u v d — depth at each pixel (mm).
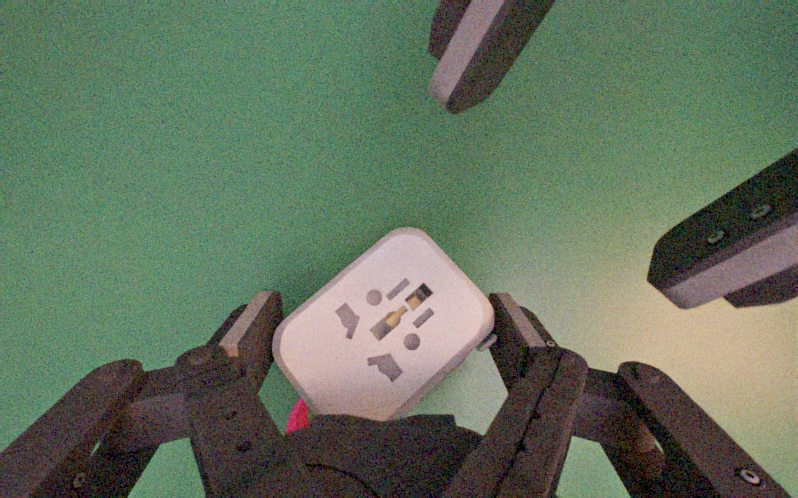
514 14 60
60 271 232
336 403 112
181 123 251
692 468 67
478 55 63
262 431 66
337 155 243
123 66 262
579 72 250
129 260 232
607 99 245
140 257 232
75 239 236
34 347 222
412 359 115
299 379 115
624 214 228
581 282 220
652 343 212
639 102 244
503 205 232
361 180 238
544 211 230
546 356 97
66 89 259
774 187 57
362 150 243
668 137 238
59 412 75
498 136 242
